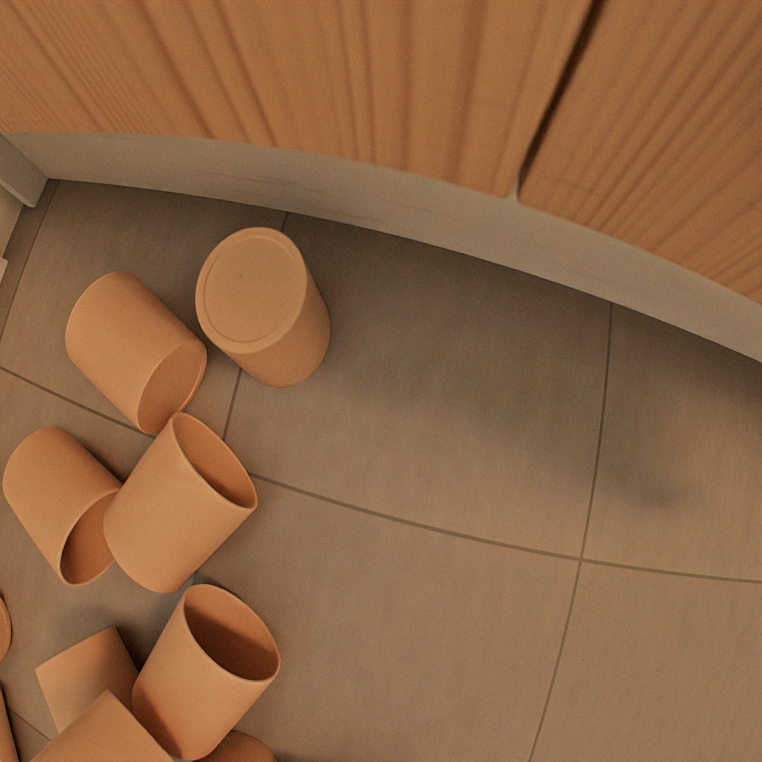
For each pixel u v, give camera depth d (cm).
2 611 25.2
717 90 8.0
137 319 23.9
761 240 12.0
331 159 25.2
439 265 32.2
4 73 12.7
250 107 14.4
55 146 28.2
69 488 21.9
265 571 27.6
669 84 8.6
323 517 28.4
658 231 14.3
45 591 26.5
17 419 29.4
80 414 29.6
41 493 21.1
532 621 26.9
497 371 30.6
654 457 29.3
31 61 12.1
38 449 22.7
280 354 24.0
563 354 30.9
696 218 12.7
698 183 11.2
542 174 14.0
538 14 8.4
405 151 15.1
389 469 29.1
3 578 26.4
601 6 7.9
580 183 13.7
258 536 28.1
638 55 8.3
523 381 30.4
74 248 32.6
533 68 10.0
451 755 24.8
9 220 32.5
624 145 11.3
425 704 25.7
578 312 31.5
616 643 26.4
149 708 19.0
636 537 28.0
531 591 27.4
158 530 21.0
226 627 26.4
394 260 32.2
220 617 26.3
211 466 28.6
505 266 32.2
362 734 25.2
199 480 21.3
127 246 32.6
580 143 12.0
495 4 8.5
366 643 26.7
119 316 23.5
